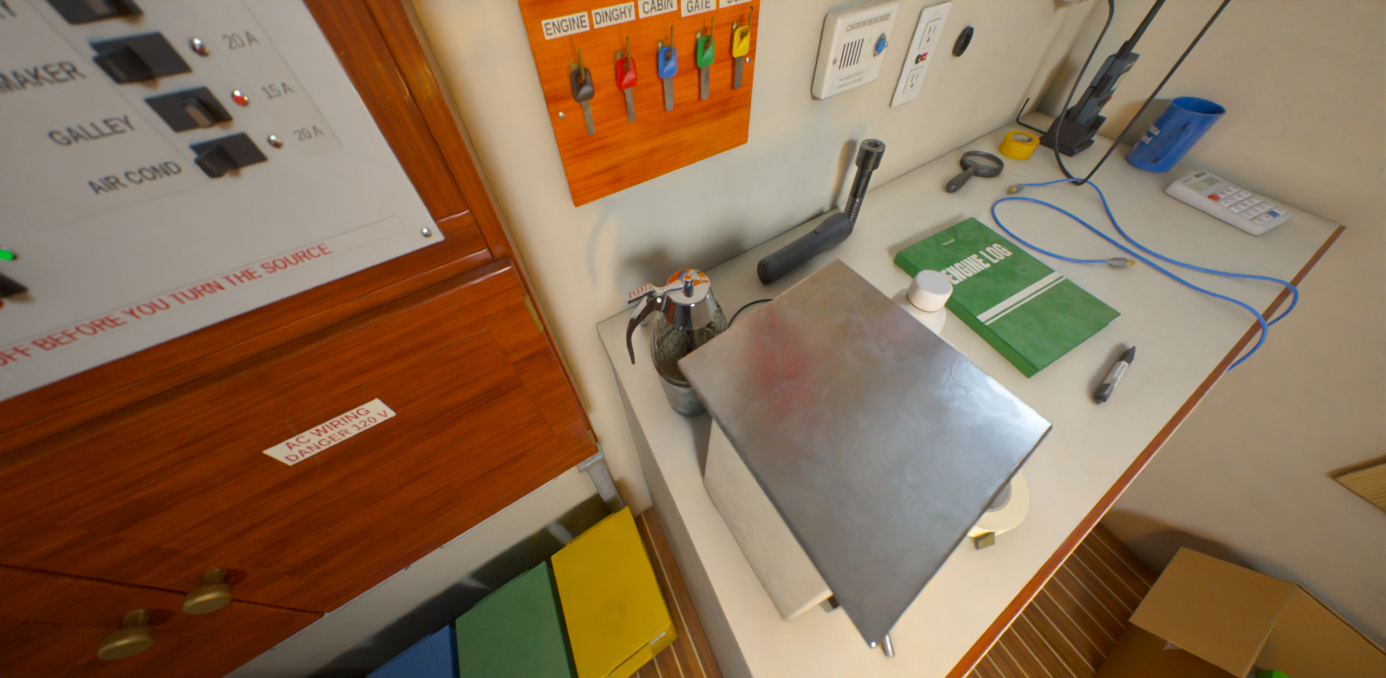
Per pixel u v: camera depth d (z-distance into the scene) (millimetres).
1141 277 561
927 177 750
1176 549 960
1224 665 673
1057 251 604
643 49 352
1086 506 378
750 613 338
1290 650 762
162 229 199
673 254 555
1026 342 478
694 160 458
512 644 667
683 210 514
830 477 210
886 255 617
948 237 608
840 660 316
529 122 350
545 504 811
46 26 149
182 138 184
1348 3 554
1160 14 703
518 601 706
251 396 260
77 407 227
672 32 329
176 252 207
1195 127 660
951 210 681
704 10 359
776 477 211
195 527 295
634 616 684
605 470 781
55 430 228
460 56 296
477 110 323
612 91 360
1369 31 547
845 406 236
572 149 373
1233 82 660
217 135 189
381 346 287
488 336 331
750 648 324
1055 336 482
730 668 598
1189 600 771
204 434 258
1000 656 928
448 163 252
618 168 411
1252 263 568
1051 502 382
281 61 185
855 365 254
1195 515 904
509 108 335
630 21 332
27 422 220
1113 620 959
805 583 261
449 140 244
